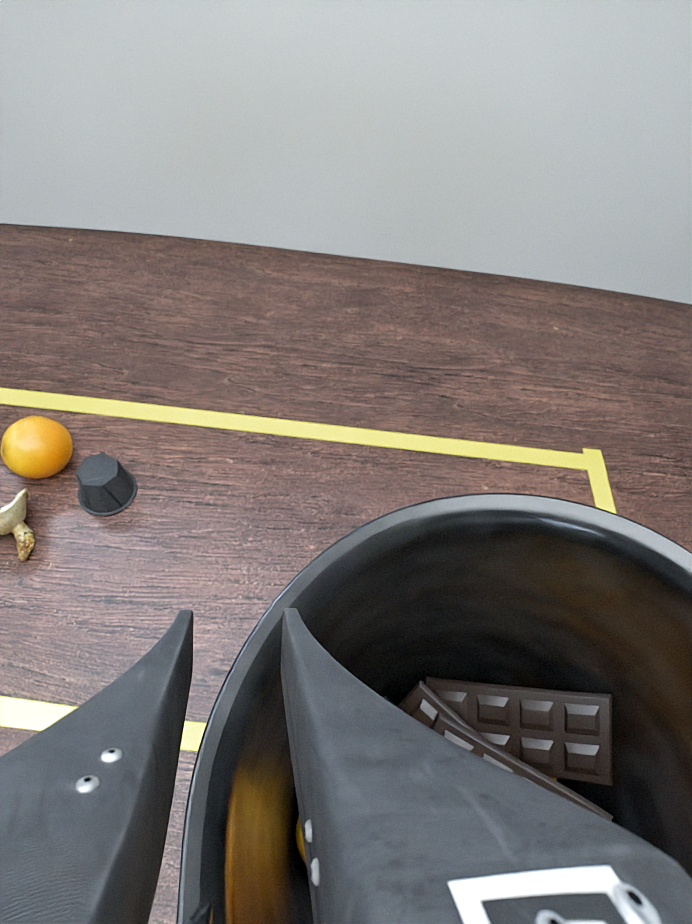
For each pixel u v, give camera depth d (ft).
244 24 1.992
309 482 1.996
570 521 0.993
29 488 1.869
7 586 1.663
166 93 2.203
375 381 2.322
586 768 1.172
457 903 0.168
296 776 0.335
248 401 2.189
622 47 1.992
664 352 2.631
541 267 2.798
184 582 1.734
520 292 2.781
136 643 1.611
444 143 2.327
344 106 2.225
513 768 1.210
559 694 1.221
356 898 0.176
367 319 2.546
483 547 1.044
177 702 0.352
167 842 1.326
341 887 0.189
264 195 2.571
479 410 2.283
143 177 2.517
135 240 2.726
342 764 0.247
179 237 2.771
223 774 0.710
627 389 2.448
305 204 2.598
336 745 0.263
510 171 2.406
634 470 2.179
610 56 2.012
